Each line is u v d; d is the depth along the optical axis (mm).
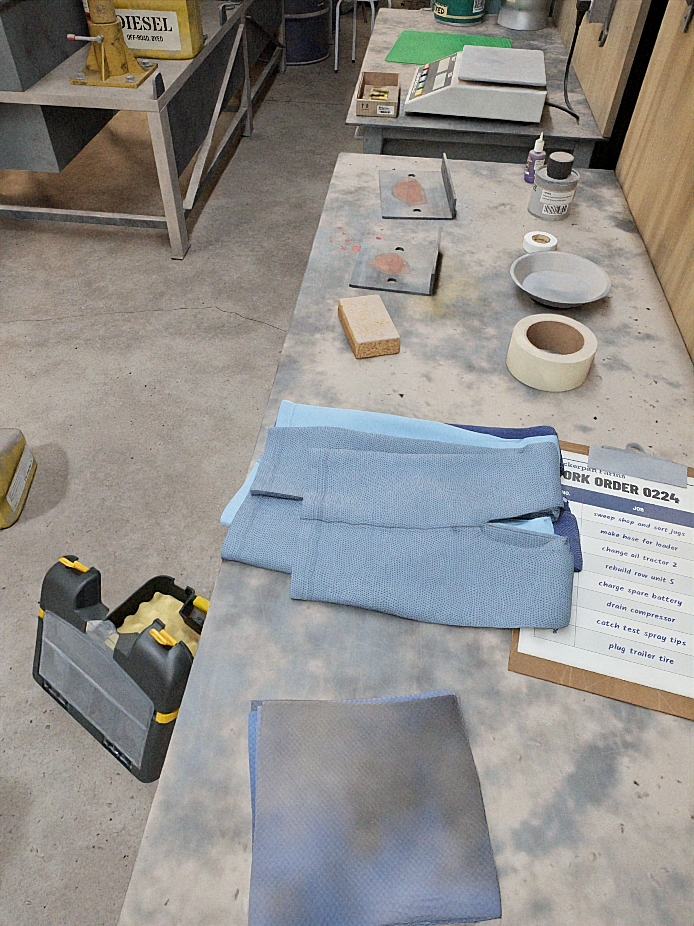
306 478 717
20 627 1610
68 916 1210
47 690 1393
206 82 2895
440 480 711
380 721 557
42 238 2910
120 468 1977
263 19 3806
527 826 510
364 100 1513
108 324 2478
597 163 2291
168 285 2670
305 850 491
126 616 1608
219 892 476
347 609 638
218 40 3008
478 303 1008
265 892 469
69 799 1346
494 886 473
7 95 2413
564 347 914
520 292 1032
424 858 489
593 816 516
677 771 541
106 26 2383
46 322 2479
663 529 708
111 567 1734
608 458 771
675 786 533
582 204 1246
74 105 2412
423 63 1812
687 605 644
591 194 1276
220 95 3092
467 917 463
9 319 2487
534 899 477
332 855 489
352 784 523
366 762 535
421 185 1277
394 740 547
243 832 503
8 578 1705
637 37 1331
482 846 491
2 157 2681
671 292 1017
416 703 566
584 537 698
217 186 3301
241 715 565
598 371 899
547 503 681
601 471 765
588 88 1631
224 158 3535
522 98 1463
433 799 516
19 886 1241
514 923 467
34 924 1201
